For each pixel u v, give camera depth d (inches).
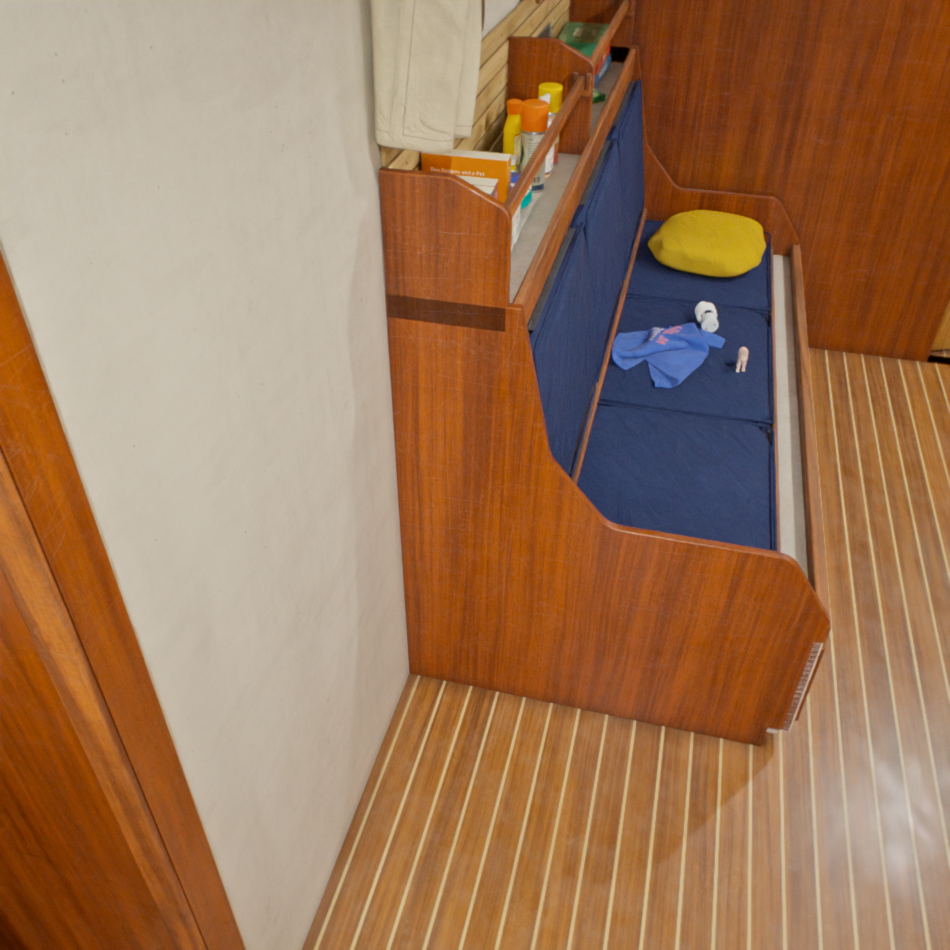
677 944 63.96
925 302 121.91
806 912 65.78
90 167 28.17
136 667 33.38
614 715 79.23
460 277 56.38
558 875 67.92
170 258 33.38
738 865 68.59
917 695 81.26
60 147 26.70
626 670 75.18
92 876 42.19
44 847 41.48
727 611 68.17
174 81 31.85
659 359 92.62
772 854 69.29
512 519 67.91
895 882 67.58
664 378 90.41
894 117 109.08
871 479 106.01
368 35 48.85
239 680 45.63
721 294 105.34
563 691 78.96
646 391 88.89
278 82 39.53
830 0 103.35
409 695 81.06
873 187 114.58
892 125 109.67
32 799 38.52
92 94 27.72
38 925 48.43
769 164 116.03
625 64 104.52
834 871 68.24
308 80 42.45
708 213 114.36
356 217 51.42
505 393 60.96
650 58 111.86
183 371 35.56
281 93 39.97
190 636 39.68
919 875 68.01
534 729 78.24
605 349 91.85
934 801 72.90
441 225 54.53
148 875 39.24
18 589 27.93
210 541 40.11
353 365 54.88
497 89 79.11
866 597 90.87
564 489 64.83
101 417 30.78
